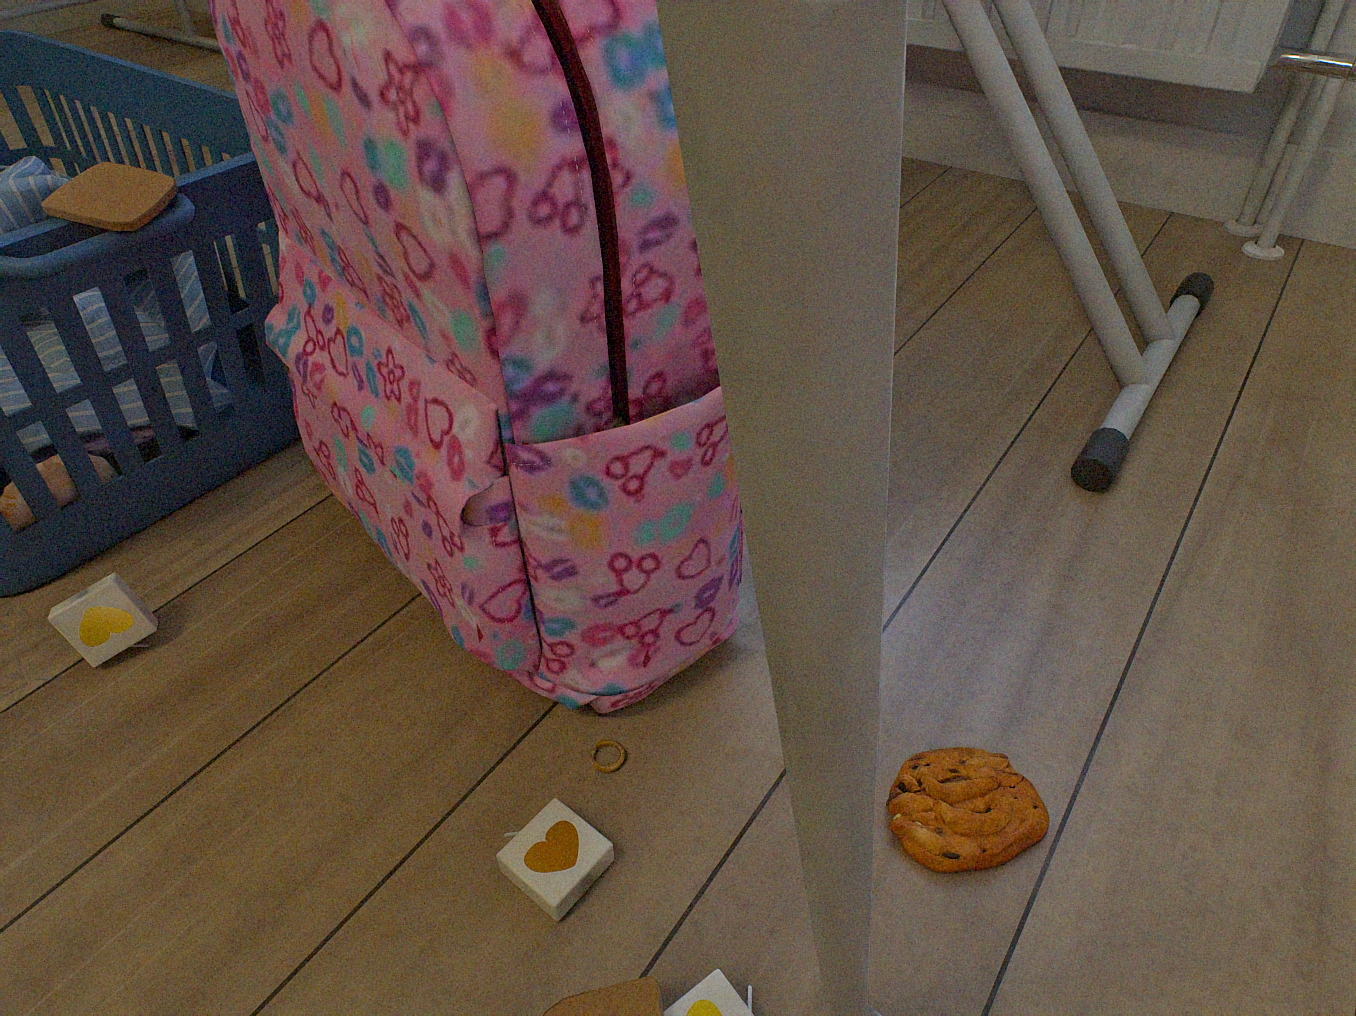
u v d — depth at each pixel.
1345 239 1.040
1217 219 1.105
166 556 0.687
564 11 0.367
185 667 0.604
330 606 0.644
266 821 0.517
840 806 0.167
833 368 0.079
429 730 0.562
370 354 0.510
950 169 1.251
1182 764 0.533
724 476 0.496
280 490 0.745
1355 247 1.039
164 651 0.615
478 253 0.382
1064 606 0.630
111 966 0.457
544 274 0.398
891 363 0.086
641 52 0.380
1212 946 0.454
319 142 0.436
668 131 0.396
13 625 0.636
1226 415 0.798
